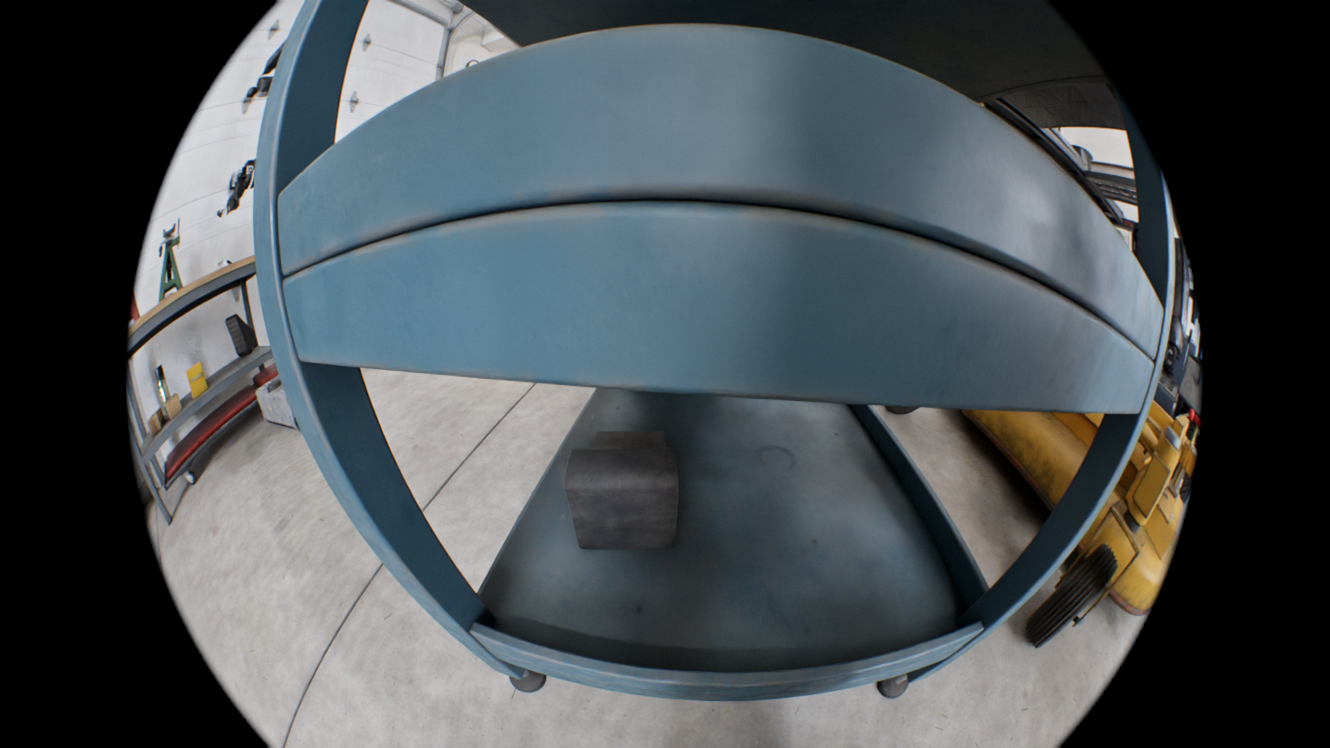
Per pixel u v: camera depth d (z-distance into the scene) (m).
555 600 0.245
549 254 0.054
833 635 0.206
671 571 0.283
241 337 0.557
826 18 0.139
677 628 0.228
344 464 0.101
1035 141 0.787
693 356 0.059
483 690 0.245
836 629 0.211
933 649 0.141
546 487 0.380
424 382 1.004
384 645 0.247
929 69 0.150
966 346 0.050
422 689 0.213
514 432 0.772
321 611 0.235
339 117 0.877
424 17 0.986
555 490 0.377
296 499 0.414
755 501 0.368
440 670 0.250
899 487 0.367
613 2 0.150
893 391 0.057
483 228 0.052
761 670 0.187
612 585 0.266
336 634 0.220
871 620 0.210
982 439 0.710
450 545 0.449
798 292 0.052
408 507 0.143
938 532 0.271
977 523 0.447
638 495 0.269
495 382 1.020
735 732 0.225
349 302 0.062
